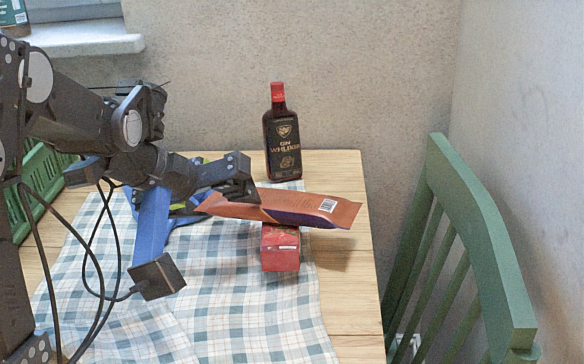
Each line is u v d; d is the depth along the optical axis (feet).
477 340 2.463
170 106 3.105
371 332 1.795
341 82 2.981
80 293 2.007
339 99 3.040
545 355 1.632
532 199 1.801
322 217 2.039
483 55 2.352
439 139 2.201
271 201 2.145
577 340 1.406
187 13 2.786
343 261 2.161
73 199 2.680
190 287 2.036
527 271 1.838
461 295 2.811
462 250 2.807
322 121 3.124
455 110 2.938
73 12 3.338
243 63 2.939
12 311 1.008
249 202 2.057
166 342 1.762
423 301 2.276
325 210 2.078
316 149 3.232
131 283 2.063
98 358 1.627
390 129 3.135
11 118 0.968
